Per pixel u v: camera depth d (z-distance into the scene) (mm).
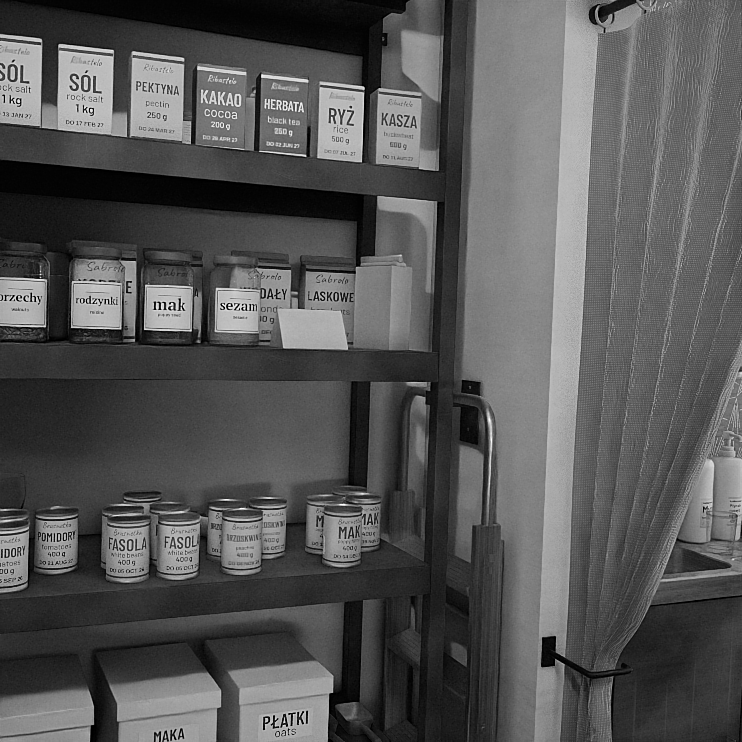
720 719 2107
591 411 1840
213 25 2069
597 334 1833
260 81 1730
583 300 1838
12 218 1938
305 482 2229
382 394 2296
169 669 1849
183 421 2104
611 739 1801
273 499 1933
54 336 1733
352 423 2247
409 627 2320
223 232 2116
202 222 2096
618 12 1873
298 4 2036
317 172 1725
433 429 1864
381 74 2247
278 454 2198
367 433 2241
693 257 1582
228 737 1853
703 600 2070
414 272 2312
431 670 1878
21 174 1929
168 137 1655
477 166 2129
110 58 1622
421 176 1810
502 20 2038
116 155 1581
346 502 1973
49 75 1951
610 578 1761
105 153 1574
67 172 1965
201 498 2130
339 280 1967
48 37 1946
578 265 1869
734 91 1514
